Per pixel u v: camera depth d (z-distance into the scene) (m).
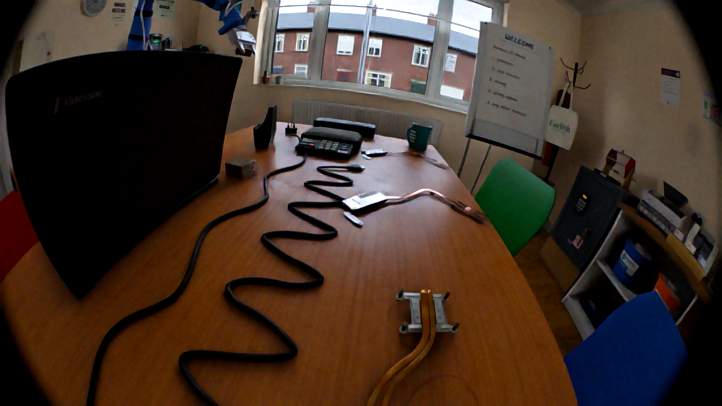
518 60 1.216
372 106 1.931
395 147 0.801
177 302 0.157
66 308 0.072
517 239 0.516
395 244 0.298
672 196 0.327
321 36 1.796
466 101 1.906
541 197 0.481
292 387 0.121
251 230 0.280
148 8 0.375
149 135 0.176
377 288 0.225
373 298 0.213
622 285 0.554
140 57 0.116
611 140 1.021
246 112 2.090
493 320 0.189
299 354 0.148
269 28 1.785
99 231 0.130
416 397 0.121
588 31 1.007
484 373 0.135
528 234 0.479
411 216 0.371
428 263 0.269
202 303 0.166
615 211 0.722
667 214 0.334
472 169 2.054
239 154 0.537
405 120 1.860
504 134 1.404
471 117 1.442
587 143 1.333
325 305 0.197
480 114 1.409
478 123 1.439
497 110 1.367
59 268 0.069
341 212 0.355
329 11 1.691
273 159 0.531
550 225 1.779
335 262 0.253
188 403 0.081
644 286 0.486
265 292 0.198
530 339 0.160
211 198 0.332
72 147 0.078
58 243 0.070
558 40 1.278
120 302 0.125
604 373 0.116
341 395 0.121
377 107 1.929
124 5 0.679
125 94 0.120
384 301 0.210
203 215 0.288
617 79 0.828
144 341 0.107
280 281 0.208
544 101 1.237
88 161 0.101
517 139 1.383
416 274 0.250
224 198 0.339
